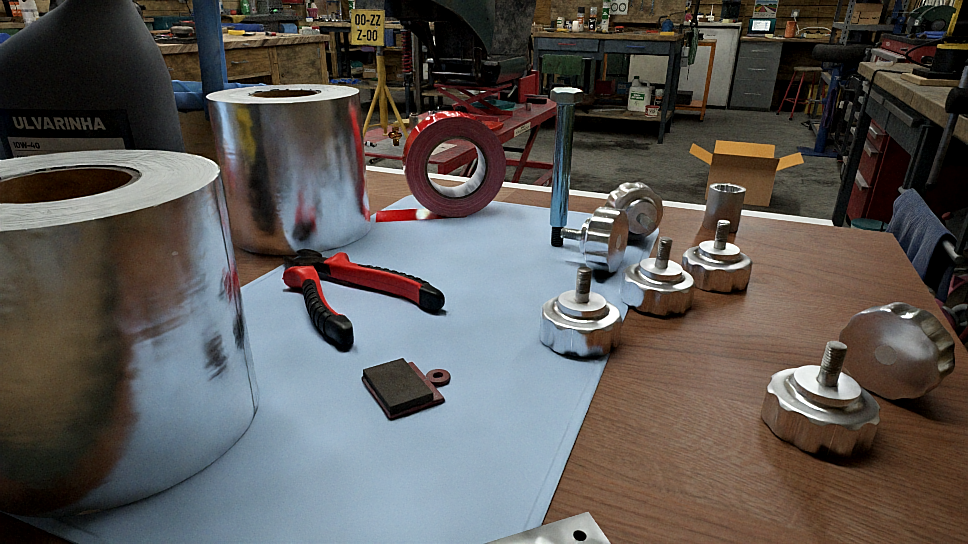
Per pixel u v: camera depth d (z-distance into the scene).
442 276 0.495
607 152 4.795
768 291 0.480
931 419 0.333
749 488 0.284
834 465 0.299
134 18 0.388
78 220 0.221
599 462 0.299
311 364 0.373
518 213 0.646
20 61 0.373
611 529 0.261
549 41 5.126
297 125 0.491
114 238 0.230
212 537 0.253
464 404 0.338
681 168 4.352
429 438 0.311
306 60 4.163
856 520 0.267
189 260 0.259
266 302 0.449
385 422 0.322
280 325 0.417
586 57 5.082
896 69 2.062
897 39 2.616
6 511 0.263
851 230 0.613
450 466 0.293
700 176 4.154
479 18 2.727
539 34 5.122
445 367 0.372
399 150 2.536
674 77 5.359
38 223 0.218
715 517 0.268
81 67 0.375
